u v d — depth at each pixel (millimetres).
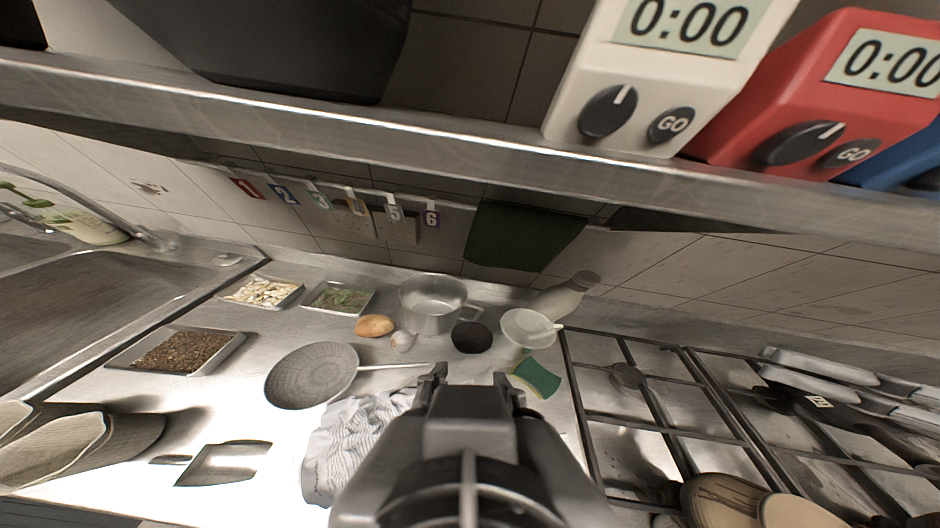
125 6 89
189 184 409
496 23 184
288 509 255
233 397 336
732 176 75
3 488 199
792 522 254
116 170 405
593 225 293
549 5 172
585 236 375
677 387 573
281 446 298
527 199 328
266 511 252
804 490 428
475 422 66
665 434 434
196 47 98
